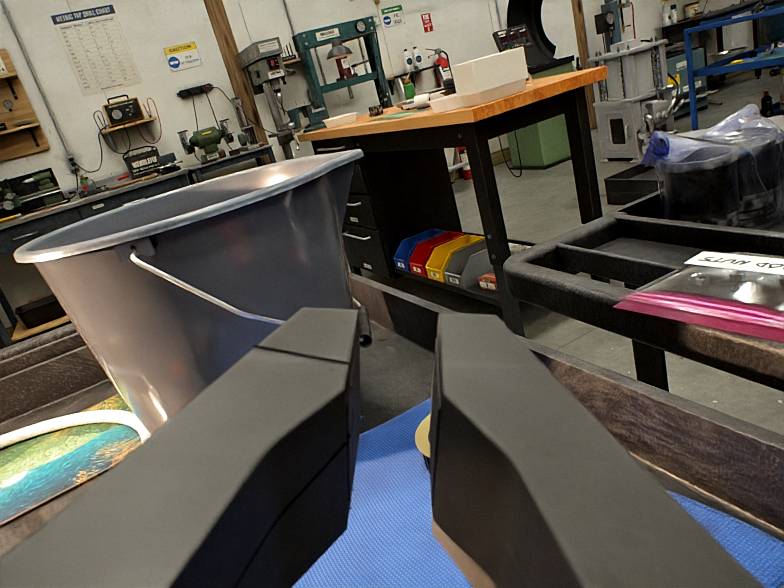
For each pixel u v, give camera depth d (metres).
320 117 3.367
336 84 4.905
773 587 0.348
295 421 0.068
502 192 5.011
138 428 0.733
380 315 0.869
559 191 4.540
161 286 0.466
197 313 0.479
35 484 0.698
